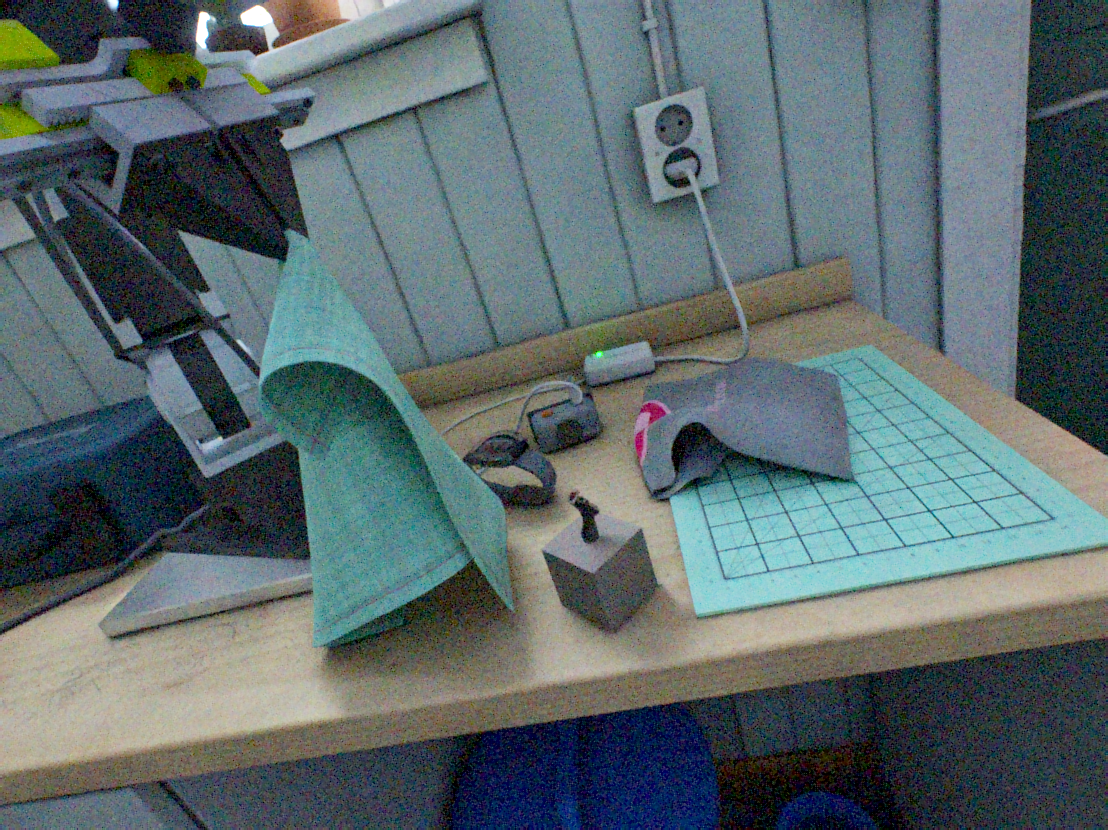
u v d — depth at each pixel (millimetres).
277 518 523
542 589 390
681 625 330
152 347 485
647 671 312
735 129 634
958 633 289
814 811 1001
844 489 388
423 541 309
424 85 621
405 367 775
